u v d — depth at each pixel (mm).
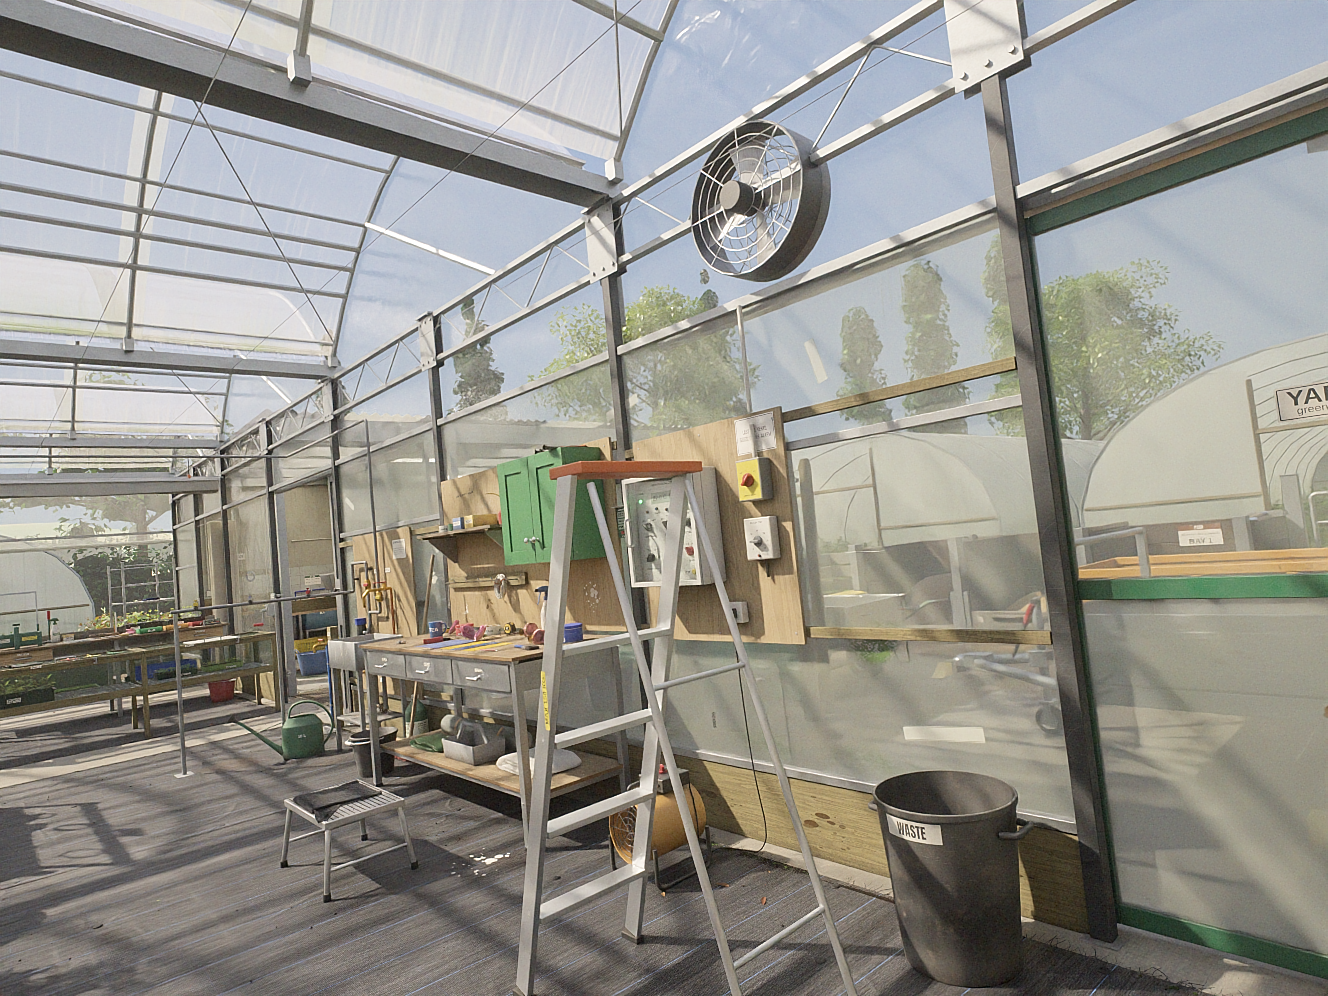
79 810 4809
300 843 3819
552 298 4275
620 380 3879
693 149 3437
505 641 4126
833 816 3001
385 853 3296
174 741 6719
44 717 8890
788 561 3078
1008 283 2428
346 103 2994
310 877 3373
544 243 4316
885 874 2838
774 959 2365
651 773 2460
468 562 5017
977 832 2120
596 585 4014
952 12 2531
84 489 8586
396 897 3080
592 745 4145
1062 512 2379
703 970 2344
